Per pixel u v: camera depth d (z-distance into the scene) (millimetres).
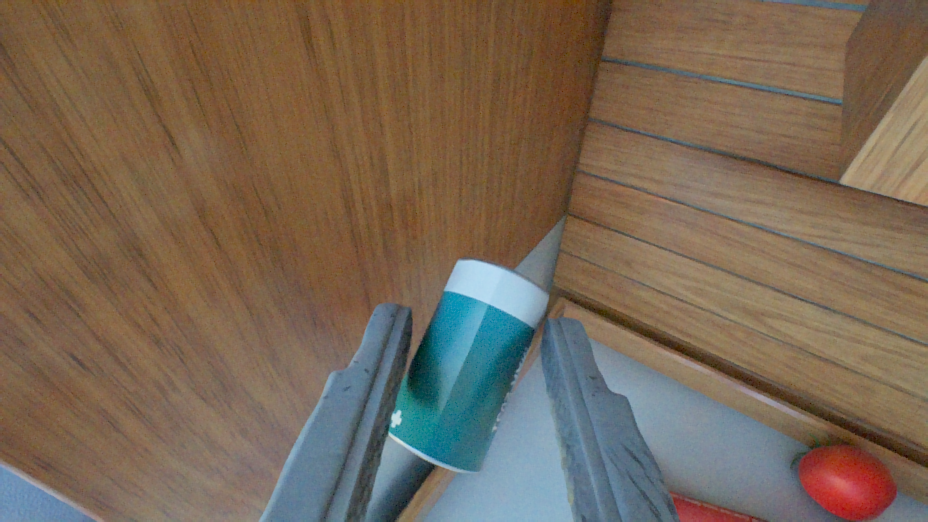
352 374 98
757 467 398
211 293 143
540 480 388
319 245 176
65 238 104
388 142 186
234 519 202
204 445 168
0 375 104
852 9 265
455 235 273
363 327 227
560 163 387
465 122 230
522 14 234
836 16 266
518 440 416
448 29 189
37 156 94
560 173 398
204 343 149
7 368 104
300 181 155
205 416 162
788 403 411
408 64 177
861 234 321
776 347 411
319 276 183
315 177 160
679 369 458
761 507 372
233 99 124
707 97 331
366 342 112
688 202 385
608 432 87
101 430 130
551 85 303
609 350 500
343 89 155
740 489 383
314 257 176
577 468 85
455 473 387
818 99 297
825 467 351
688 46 321
